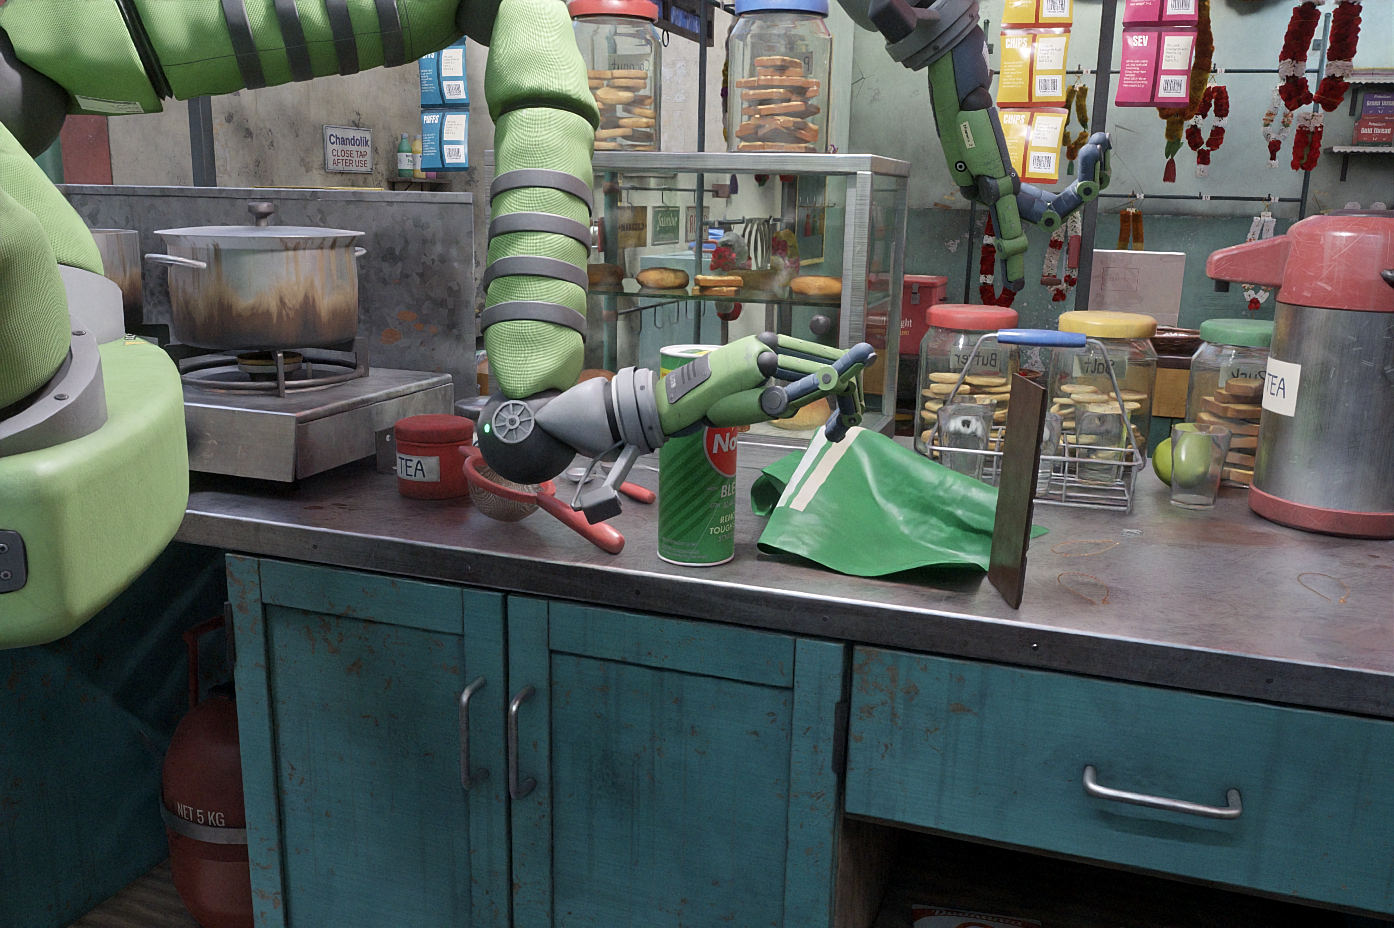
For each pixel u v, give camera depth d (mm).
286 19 851
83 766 1658
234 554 1100
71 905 1660
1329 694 800
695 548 968
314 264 1215
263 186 5413
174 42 833
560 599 999
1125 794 831
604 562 980
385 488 1203
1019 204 787
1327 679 798
